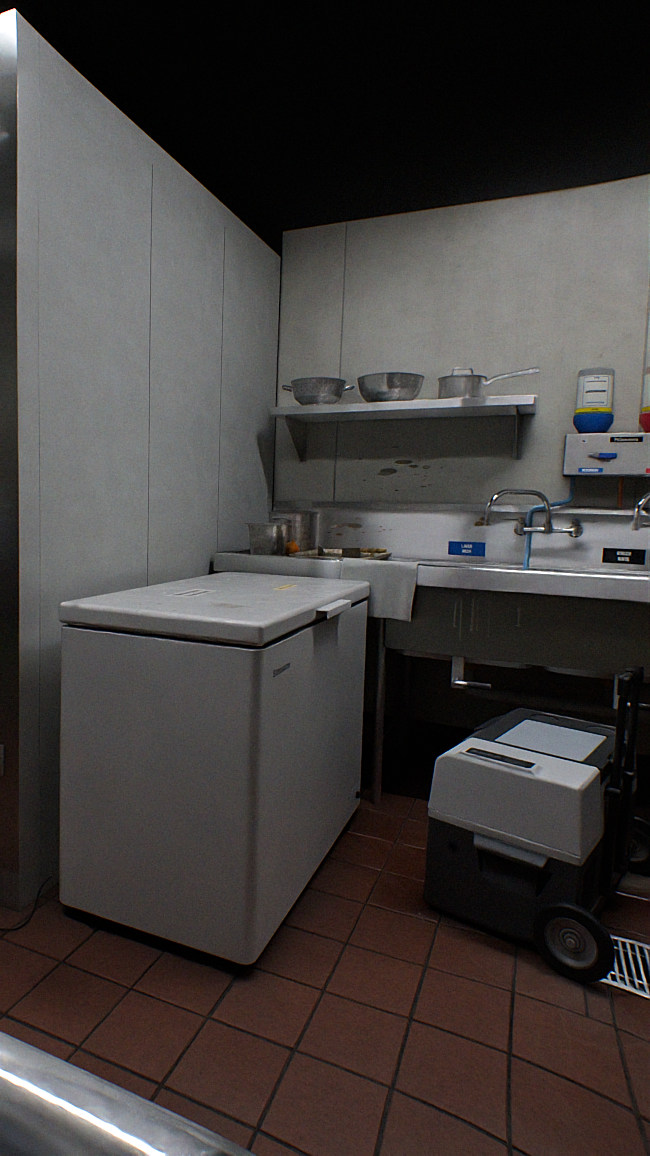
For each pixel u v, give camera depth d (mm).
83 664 1760
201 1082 1337
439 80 2918
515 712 2259
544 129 2764
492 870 1809
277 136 3240
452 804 1864
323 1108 1289
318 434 3262
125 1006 1535
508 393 2897
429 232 2983
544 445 2853
